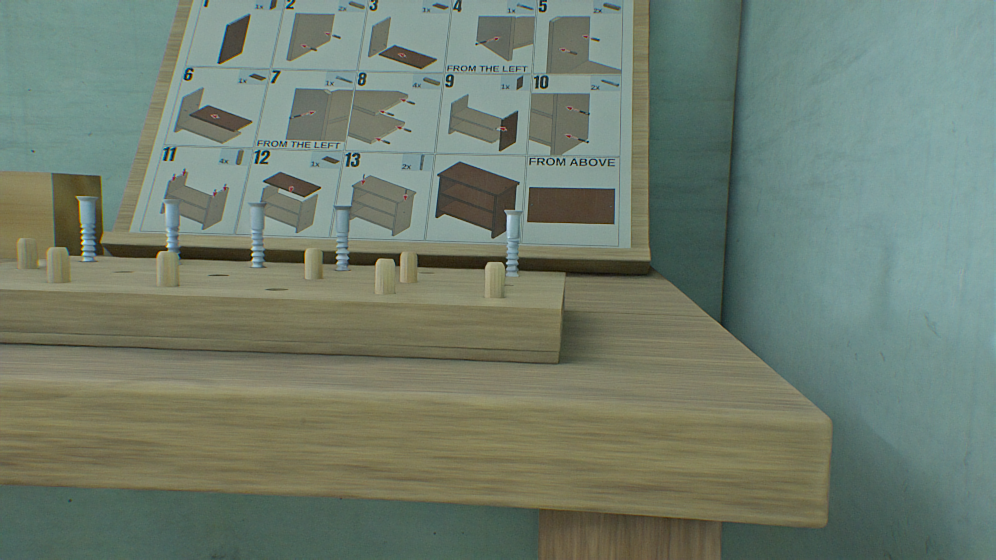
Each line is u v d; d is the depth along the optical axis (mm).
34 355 317
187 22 838
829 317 540
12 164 971
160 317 331
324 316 325
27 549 1018
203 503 993
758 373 313
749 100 816
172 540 1001
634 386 285
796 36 653
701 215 906
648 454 259
